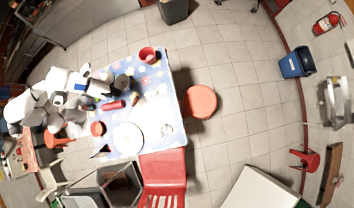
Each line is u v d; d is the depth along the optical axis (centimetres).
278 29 124.9
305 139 144.6
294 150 142.7
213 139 155.6
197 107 108.4
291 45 117.0
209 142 156.2
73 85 35.3
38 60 152.5
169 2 92.8
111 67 77.8
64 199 79.4
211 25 137.4
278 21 114.5
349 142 57.4
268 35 132.8
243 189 132.1
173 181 119.0
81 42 146.5
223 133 154.2
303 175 151.3
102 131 79.6
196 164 160.2
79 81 36.3
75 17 95.4
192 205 167.8
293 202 76.5
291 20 89.4
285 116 146.7
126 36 144.2
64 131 165.7
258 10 126.5
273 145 152.5
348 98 51.6
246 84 145.5
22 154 96.9
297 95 141.4
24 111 26.7
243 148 155.1
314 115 117.7
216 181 161.8
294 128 147.7
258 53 138.7
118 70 77.9
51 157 175.0
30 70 154.2
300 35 90.4
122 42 145.5
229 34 137.8
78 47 147.8
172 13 114.4
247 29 134.5
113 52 147.8
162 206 170.3
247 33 135.5
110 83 78.1
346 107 57.3
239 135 153.5
